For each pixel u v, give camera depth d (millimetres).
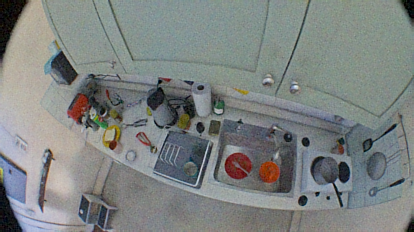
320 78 276
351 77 225
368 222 264
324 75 264
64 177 799
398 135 246
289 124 905
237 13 218
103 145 845
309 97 333
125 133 898
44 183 437
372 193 355
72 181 914
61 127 800
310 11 156
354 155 666
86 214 878
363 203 399
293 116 869
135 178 1562
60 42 307
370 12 72
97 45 346
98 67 452
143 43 329
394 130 288
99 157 1413
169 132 890
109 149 830
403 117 208
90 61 434
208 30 268
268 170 915
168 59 369
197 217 1340
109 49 352
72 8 176
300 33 205
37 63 352
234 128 895
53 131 692
